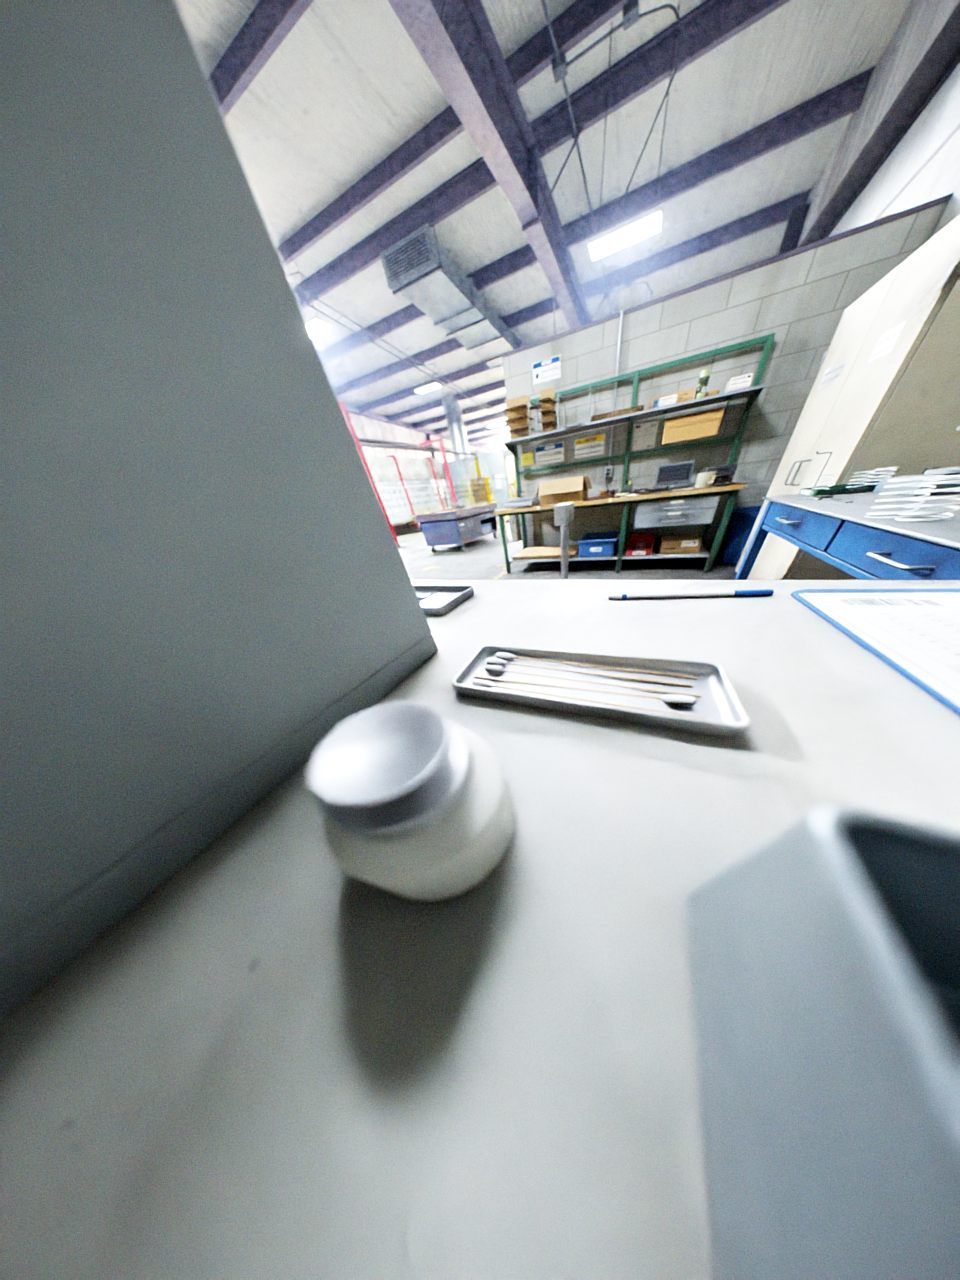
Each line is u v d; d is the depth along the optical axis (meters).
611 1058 0.076
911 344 1.002
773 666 0.208
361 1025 0.086
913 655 0.195
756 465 2.506
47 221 0.082
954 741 0.141
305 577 0.162
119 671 0.107
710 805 0.129
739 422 2.375
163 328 0.104
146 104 0.094
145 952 0.107
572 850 0.120
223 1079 0.080
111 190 0.090
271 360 0.133
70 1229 0.065
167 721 0.120
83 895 0.107
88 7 0.083
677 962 0.089
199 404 0.115
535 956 0.094
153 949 0.108
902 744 0.143
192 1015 0.092
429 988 0.091
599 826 0.127
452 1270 0.057
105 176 0.089
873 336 1.200
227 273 0.116
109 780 0.108
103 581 0.100
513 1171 0.065
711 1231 0.056
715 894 0.078
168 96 0.097
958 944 0.061
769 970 0.052
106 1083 0.082
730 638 0.247
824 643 0.224
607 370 2.459
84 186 0.086
